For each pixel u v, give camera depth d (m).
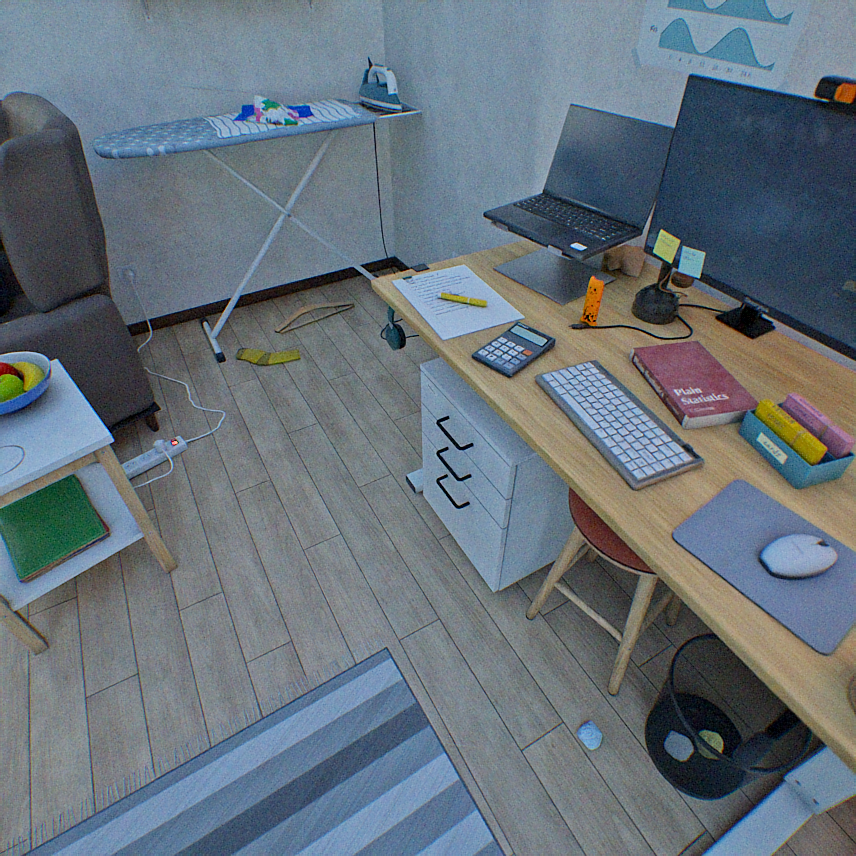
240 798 1.169
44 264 1.539
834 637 0.672
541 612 1.496
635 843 1.106
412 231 2.748
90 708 1.315
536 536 1.403
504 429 1.212
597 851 1.097
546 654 1.408
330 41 2.265
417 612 1.501
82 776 1.206
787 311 0.903
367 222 2.834
